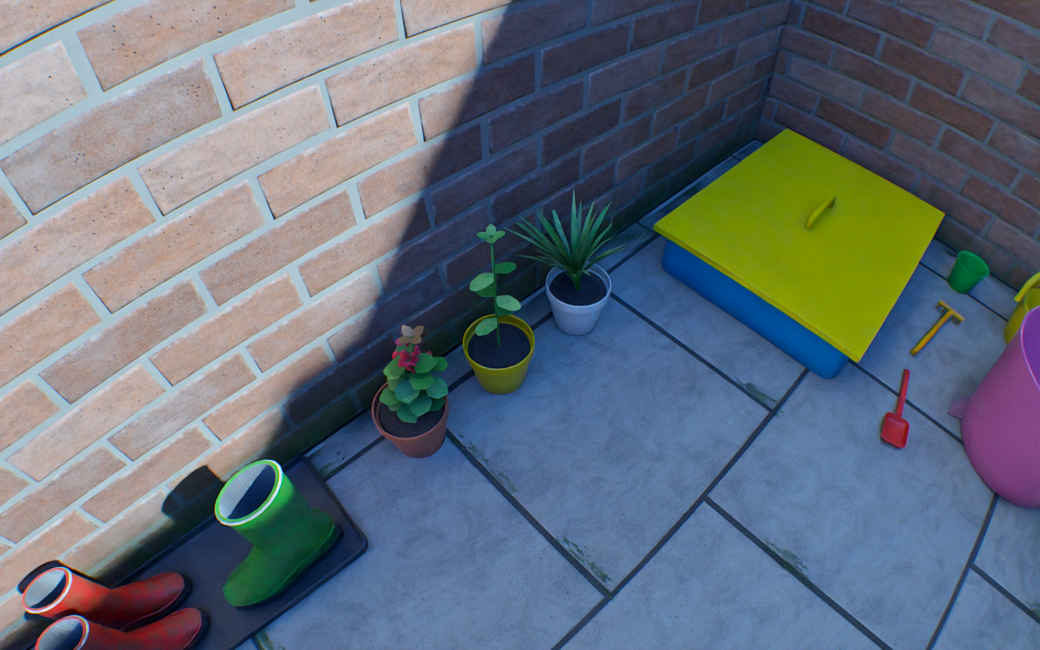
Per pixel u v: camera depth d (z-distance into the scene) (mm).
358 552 776
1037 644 600
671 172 1277
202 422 709
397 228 772
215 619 713
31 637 644
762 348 1029
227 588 718
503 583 764
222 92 485
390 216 749
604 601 742
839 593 714
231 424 748
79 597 569
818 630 683
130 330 551
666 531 806
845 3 1099
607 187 1107
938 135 1099
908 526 769
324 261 711
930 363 983
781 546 774
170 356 611
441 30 623
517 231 980
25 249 417
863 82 1183
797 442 892
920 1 955
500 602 745
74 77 373
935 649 633
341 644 703
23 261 420
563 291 1021
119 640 571
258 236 616
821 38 1203
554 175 957
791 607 711
